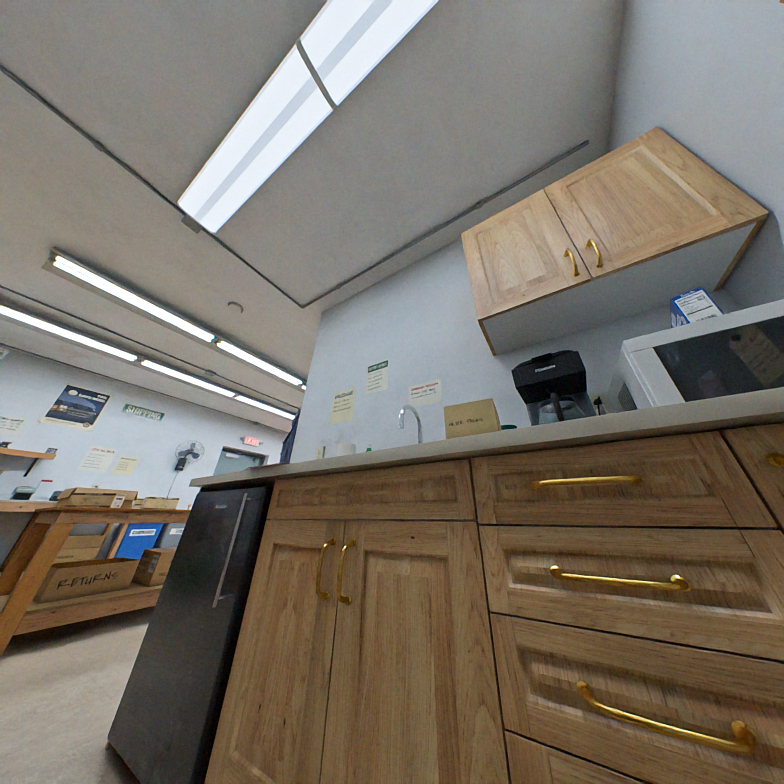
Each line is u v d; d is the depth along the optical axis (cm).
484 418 63.6
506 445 51.9
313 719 54.1
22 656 138.3
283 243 193.2
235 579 80.8
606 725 34.8
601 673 37.2
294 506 83.9
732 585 34.1
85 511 174.0
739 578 34.2
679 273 87.8
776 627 31.2
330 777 48.4
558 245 102.7
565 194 112.0
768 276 76.6
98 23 107.4
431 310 172.1
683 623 34.9
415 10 101.0
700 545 36.9
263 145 137.3
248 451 539.9
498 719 40.2
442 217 176.3
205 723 65.1
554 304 100.6
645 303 100.0
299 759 52.4
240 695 65.4
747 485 36.9
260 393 420.9
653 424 41.3
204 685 70.0
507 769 37.8
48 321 261.2
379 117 132.4
